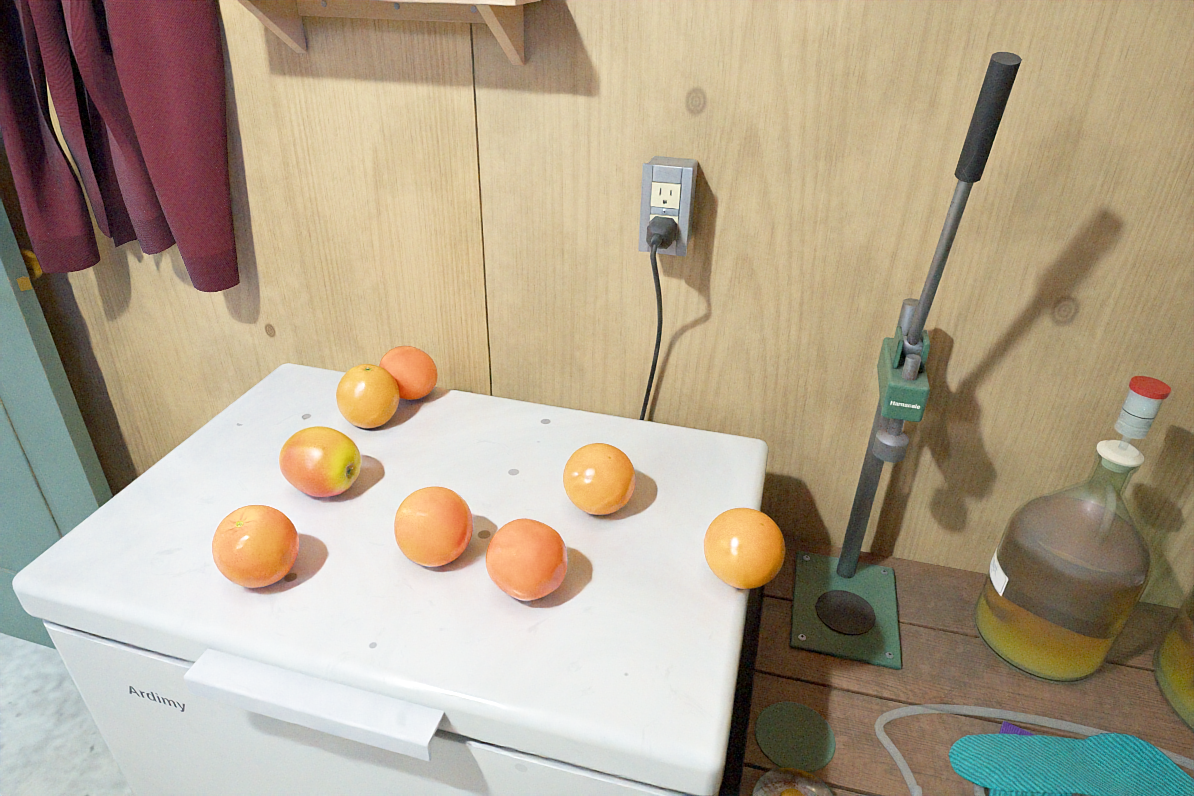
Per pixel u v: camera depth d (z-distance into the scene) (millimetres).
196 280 1120
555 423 1014
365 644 696
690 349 1067
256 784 834
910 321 883
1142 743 862
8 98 981
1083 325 913
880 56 828
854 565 1082
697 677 673
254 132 1072
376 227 1098
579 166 977
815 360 1027
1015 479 1037
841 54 837
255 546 708
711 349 1058
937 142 856
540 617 729
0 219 1122
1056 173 839
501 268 1079
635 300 1051
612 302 1061
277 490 882
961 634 1022
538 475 918
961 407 1006
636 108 923
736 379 1071
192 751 835
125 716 836
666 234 899
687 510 868
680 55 880
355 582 761
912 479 1078
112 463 1530
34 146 1053
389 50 964
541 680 667
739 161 923
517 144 983
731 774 1447
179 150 1016
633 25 877
